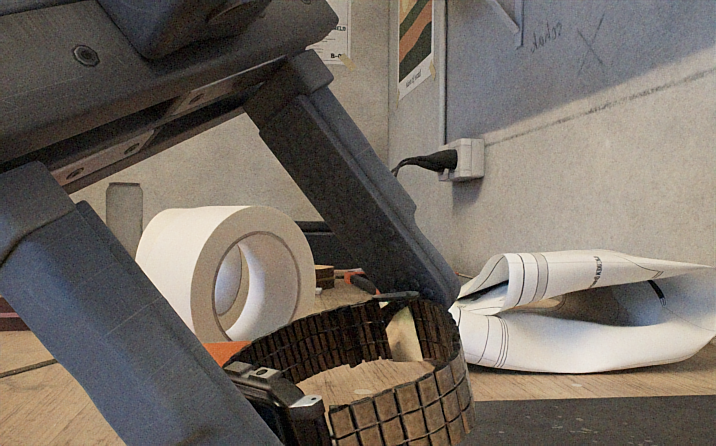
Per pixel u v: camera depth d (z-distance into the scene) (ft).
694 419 1.031
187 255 1.220
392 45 6.267
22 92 0.317
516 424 1.000
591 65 2.433
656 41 2.029
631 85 2.166
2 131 0.301
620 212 2.229
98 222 0.361
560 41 2.690
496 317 1.418
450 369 0.416
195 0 0.341
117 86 0.358
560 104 2.687
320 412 0.387
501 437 0.940
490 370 1.395
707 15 1.795
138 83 0.370
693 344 1.380
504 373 1.369
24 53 0.328
